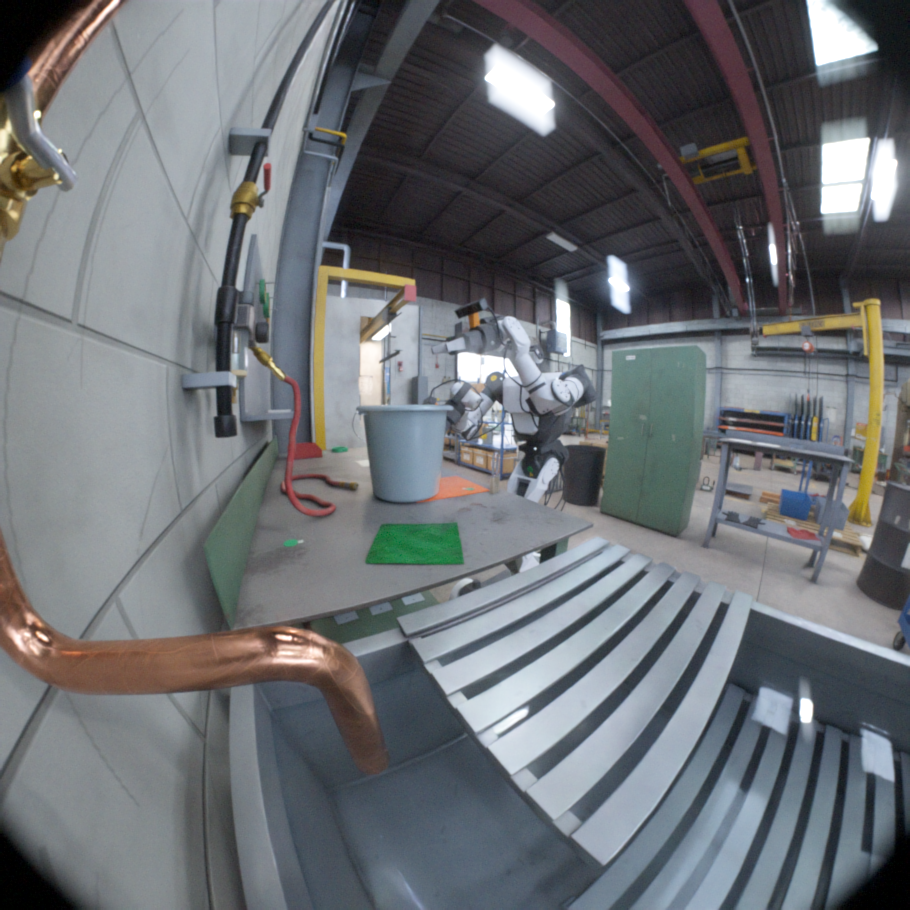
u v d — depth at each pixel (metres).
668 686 0.180
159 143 0.093
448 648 0.262
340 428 2.776
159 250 0.177
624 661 0.223
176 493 0.279
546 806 0.103
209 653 0.065
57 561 0.069
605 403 14.580
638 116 1.889
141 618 0.146
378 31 1.440
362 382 4.203
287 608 0.333
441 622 0.304
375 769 0.104
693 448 2.177
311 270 1.852
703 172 2.707
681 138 2.791
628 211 5.888
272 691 0.205
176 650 0.060
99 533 0.118
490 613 0.318
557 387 0.845
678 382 2.178
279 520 0.629
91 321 0.102
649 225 6.255
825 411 5.538
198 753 0.133
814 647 0.160
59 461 0.082
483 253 9.611
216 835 0.074
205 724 0.174
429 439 0.767
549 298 12.103
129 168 0.077
